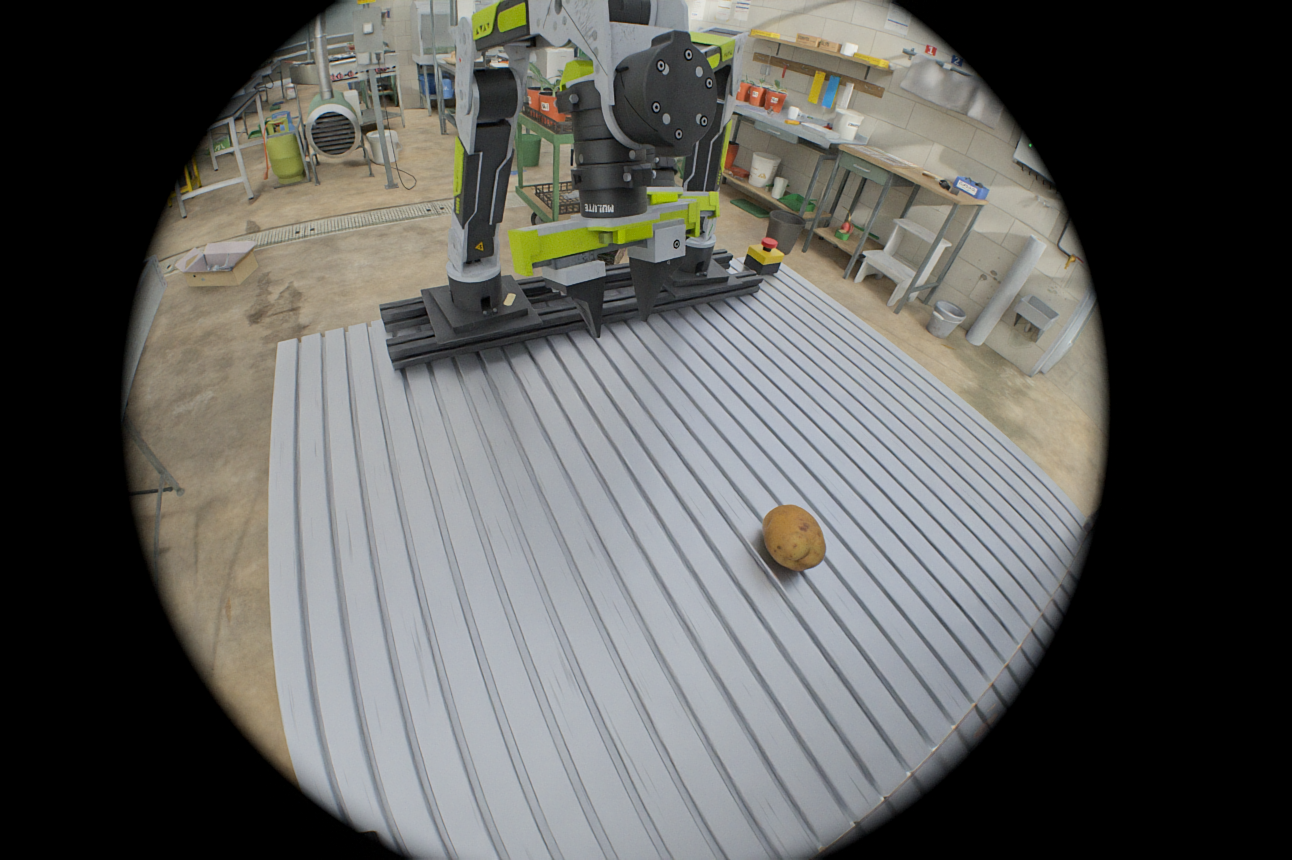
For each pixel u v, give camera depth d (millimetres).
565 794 356
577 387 748
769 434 704
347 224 3050
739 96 3749
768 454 676
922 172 2663
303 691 383
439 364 743
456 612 463
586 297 353
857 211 3356
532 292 882
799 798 362
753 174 3751
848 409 770
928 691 445
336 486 555
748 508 599
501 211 623
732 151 3974
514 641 450
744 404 763
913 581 538
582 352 806
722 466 648
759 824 347
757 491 621
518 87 455
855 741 401
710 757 388
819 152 3470
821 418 744
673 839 335
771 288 1059
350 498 545
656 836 344
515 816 338
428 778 350
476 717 394
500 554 517
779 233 3211
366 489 571
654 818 347
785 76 3473
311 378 689
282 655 403
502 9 318
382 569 486
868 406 781
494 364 757
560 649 449
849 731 408
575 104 288
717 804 358
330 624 434
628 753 386
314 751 346
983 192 2397
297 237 2864
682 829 342
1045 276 2299
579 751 383
